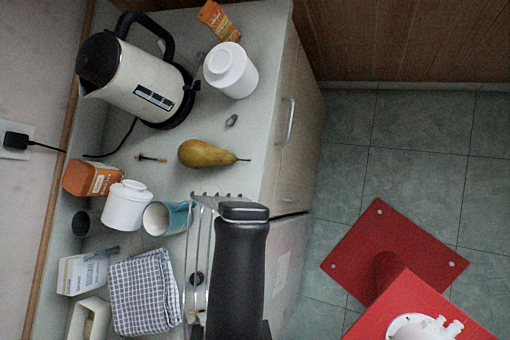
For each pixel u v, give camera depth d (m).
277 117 0.723
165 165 0.732
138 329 0.628
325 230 1.427
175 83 0.665
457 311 0.564
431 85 1.262
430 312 0.580
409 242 1.274
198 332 0.165
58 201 0.738
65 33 0.721
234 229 0.145
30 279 0.723
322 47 1.088
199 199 0.212
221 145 0.677
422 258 1.249
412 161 1.314
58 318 0.778
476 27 0.831
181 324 0.235
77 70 0.566
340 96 1.469
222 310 0.146
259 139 0.641
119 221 0.657
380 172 1.360
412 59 1.069
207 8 0.587
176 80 0.670
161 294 0.622
